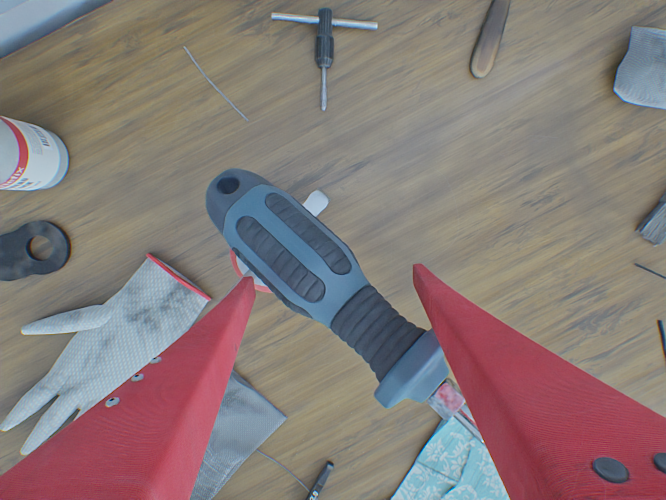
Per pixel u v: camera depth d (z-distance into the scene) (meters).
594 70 0.459
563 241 0.475
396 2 0.443
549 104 0.460
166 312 0.446
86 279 0.455
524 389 0.087
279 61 0.443
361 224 0.463
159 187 0.449
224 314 0.134
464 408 0.147
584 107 0.462
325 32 0.427
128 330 0.444
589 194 0.471
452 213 0.466
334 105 0.449
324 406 0.480
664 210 0.467
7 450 0.468
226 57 0.440
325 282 0.155
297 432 0.482
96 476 0.072
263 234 0.162
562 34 0.453
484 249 0.472
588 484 0.065
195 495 0.481
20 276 0.444
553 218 0.472
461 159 0.461
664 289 0.486
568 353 0.488
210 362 0.108
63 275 0.453
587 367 0.490
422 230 0.466
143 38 0.434
